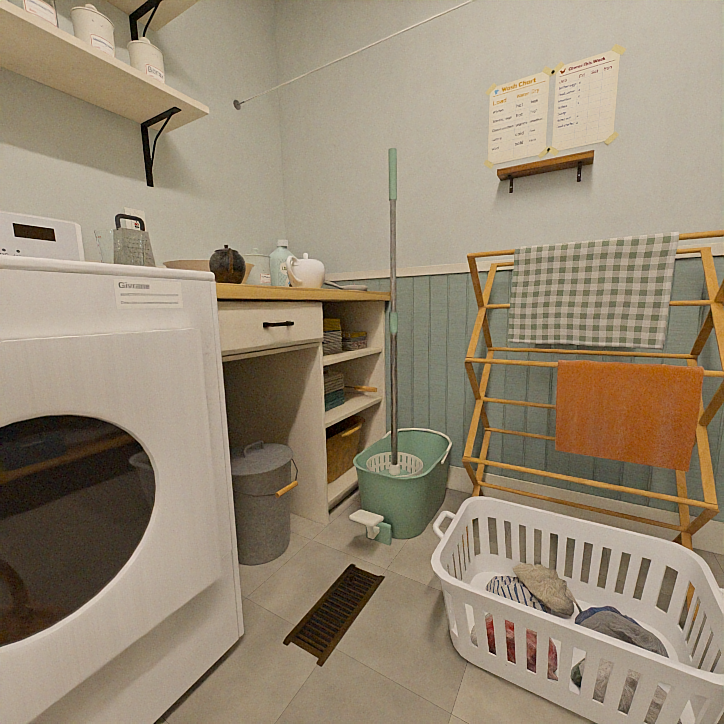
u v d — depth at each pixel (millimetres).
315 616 982
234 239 1667
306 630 940
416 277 1607
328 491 1499
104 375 569
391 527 1300
